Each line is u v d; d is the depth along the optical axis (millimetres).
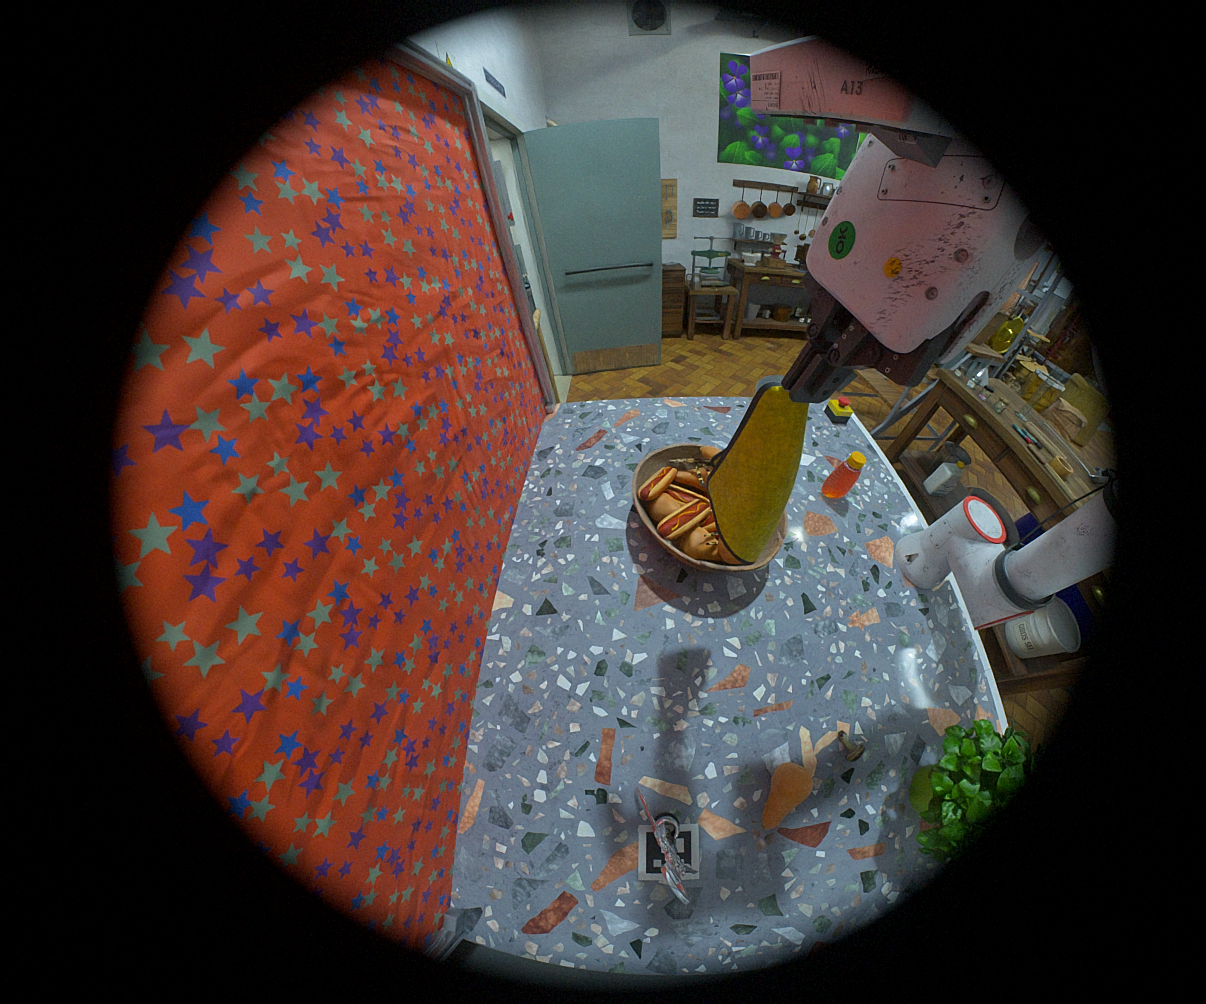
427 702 330
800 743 351
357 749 200
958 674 339
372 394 281
